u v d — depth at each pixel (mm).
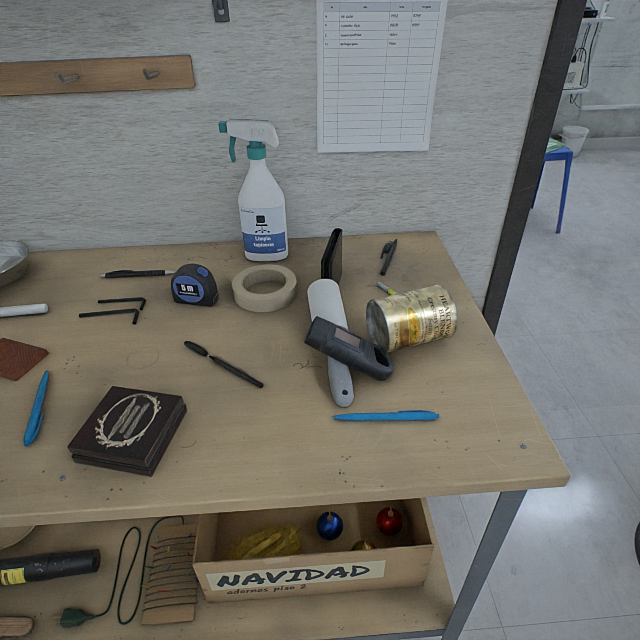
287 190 949
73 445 546
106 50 776
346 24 776
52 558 970
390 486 531
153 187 926
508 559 1241
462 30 793
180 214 965
